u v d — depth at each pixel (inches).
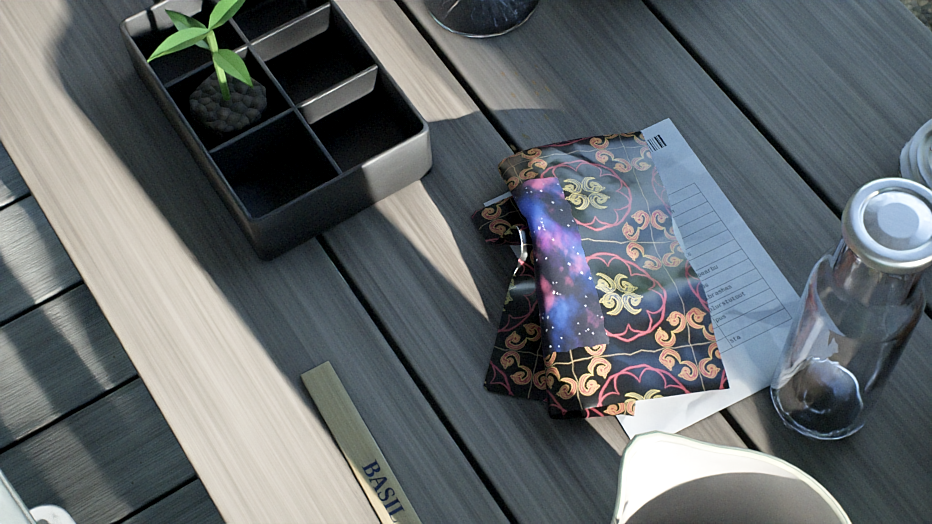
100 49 39.24
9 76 38.94
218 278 35.78
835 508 24.09
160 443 68.31
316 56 38.64
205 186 37.06
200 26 34.69
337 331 34.95
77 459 68.13
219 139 36.26
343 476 33.21
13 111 38.40
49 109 38.39
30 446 68.55
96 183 37.24
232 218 36.58
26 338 71.22
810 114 37.26
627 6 39.15
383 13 39.41
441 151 37.24
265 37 37.02
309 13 37.30
